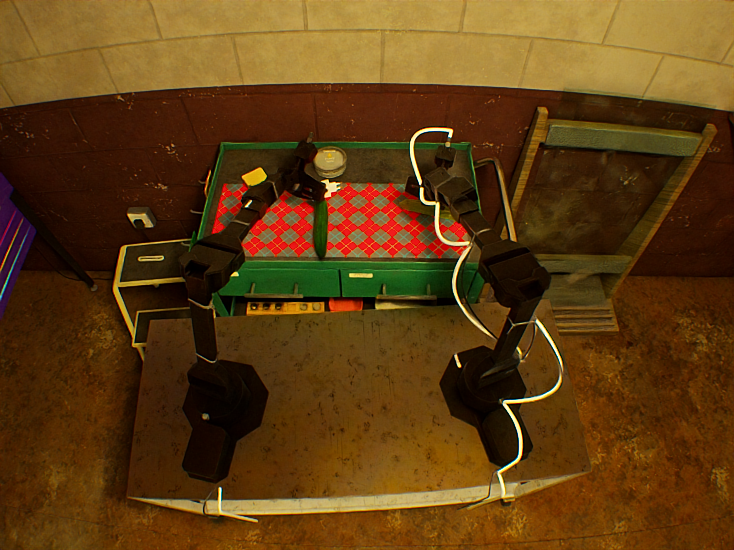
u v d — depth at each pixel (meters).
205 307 0.854
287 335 1.217
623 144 1.394
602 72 1.236
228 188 1.347
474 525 1.634
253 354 1.189
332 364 1.176
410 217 1.288
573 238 1.943
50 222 1.869
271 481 1.026
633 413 1.840
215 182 1.361
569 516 1.637
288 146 1.430
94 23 1.103
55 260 2.135
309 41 1.193
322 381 1.152
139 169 1.608
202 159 1.574
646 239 1.753
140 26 1.127
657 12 1.052
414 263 1.189
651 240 1.937
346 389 1.142
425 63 1.249
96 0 1.045
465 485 1.021
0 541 1.535
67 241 1.995
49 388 1.892
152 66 1.241
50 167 1.578
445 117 1.414
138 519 1.627
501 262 0.815
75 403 1.862
